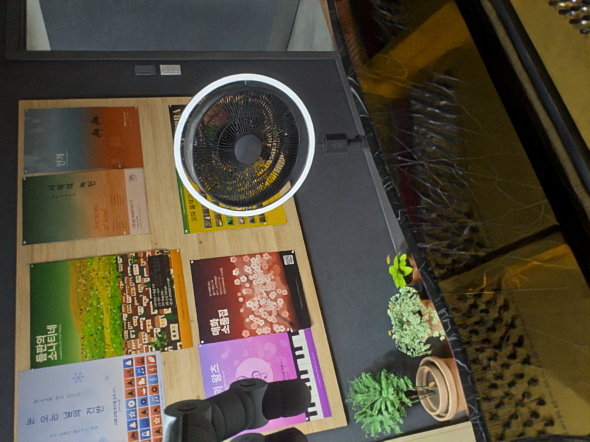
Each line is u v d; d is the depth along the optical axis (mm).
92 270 2546
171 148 2966
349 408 2543
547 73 789
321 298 2774
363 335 2730
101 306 2480
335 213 3036
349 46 612
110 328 2444
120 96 3087
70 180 2737
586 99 722
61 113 2910
